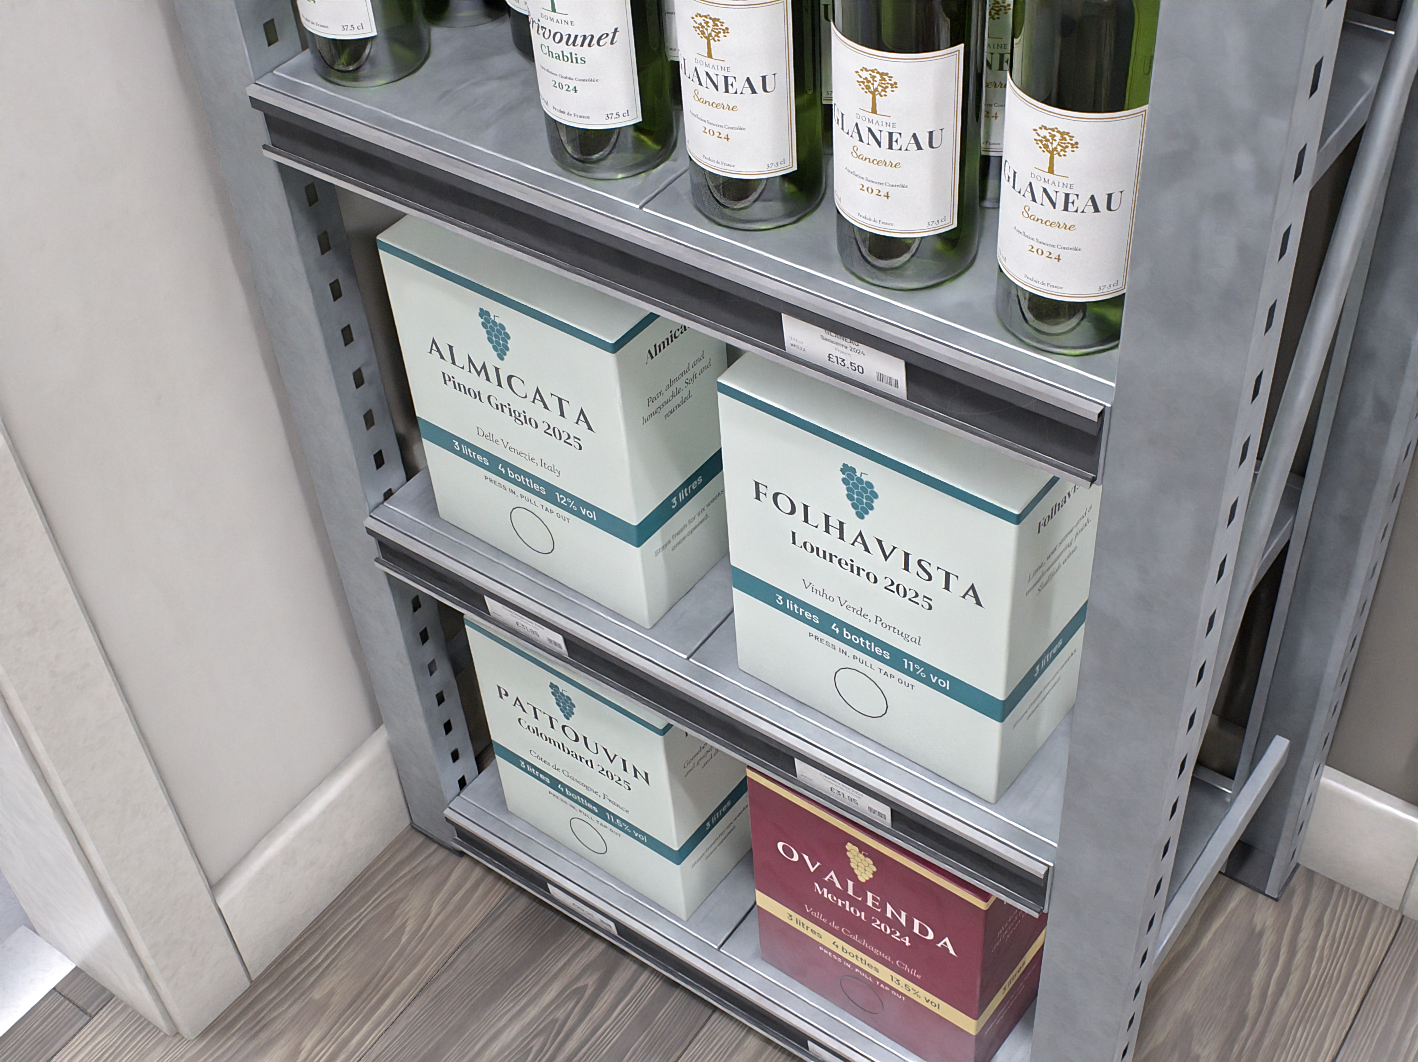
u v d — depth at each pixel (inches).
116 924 47.46
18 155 35.84
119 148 37.84
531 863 51.80
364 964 52.74
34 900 51.28
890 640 36.27
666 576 41.26
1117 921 36.17
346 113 35.36
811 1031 47.42
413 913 53.90
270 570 47.12
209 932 49.90
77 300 38.48
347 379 42.48
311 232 39.59
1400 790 49.54
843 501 34.50
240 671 47.69
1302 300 41.72
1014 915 42.37
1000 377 28.46
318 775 52.36
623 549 40.15
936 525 33.18
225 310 42.19
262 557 46.66
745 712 39.72
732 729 40.71
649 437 38.24
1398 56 30.34
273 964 52.93
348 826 53.57
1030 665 35.59
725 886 50.83
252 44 36.13
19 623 39.87
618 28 30.85
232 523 45.22
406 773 53.91
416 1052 50.59
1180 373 26.55
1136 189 26.53
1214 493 27.59
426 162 34.15
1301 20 21.97
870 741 38.94
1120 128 25.64
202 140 39.62
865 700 38.15
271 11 36.20
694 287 32.07
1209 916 52.04
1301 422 33.76
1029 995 46.92
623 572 40.75
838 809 39.52
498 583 43.04
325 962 52.87
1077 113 25.51
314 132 36.27
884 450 32.95
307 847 52.25
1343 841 51.34
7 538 38.63
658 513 39.83
